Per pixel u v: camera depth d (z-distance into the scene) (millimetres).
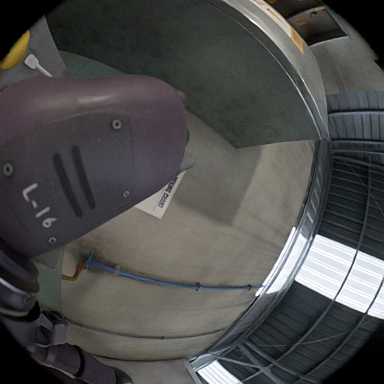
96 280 455
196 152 569
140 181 51
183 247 610
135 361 606
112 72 364
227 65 236
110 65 339
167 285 559
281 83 207
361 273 779
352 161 1500
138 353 604
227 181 655
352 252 1143
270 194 818
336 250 1436
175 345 746
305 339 879
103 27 139
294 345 936
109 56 285
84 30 125
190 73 311
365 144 1020
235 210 704
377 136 641
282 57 144
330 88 869
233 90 312
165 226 560
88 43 198
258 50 158
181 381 451
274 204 856
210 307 781
